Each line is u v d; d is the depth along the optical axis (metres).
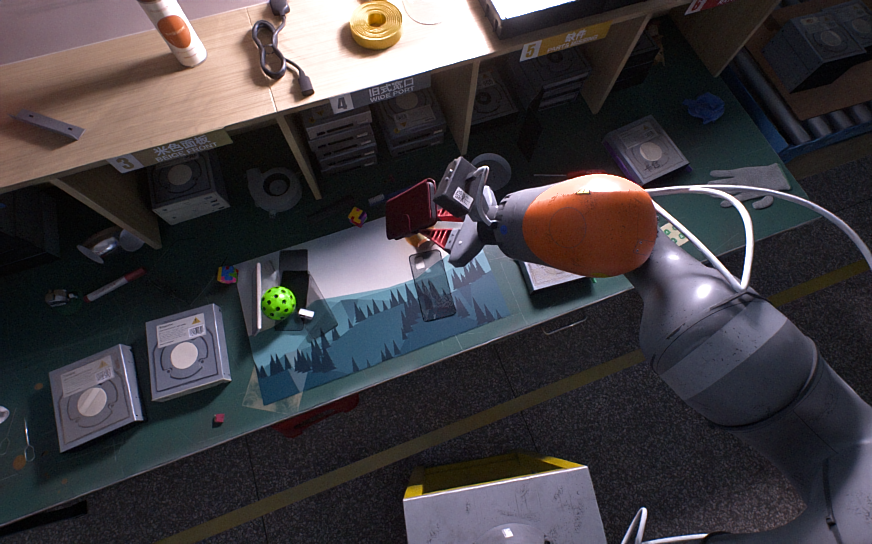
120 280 1.032
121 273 1.056
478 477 1.505
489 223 0.604
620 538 1.582
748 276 0.455
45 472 0.905
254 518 1.576
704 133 1.236
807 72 1.277
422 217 0.729
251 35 0.876
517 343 1.817
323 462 1.646
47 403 0.951
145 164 0.812
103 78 0.831
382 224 1.115
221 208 1.115
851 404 0.443
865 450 0.415
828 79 1.330
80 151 0.775
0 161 0.764
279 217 1.116
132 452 0.921
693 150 1.216
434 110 1.142
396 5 0.913
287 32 0.881
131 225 0.970
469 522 0.922
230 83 0.834
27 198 1.018
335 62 0.857
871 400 1.770
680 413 1.736
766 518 1.615
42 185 1.117
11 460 0.911
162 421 0.944
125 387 0.927
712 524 1.604
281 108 0.817
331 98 0.830
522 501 0.938
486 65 1.303
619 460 1.671
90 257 1.053
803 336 0.449
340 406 1.591
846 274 1.956
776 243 2.002
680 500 1.629
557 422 1.714
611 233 0.498
